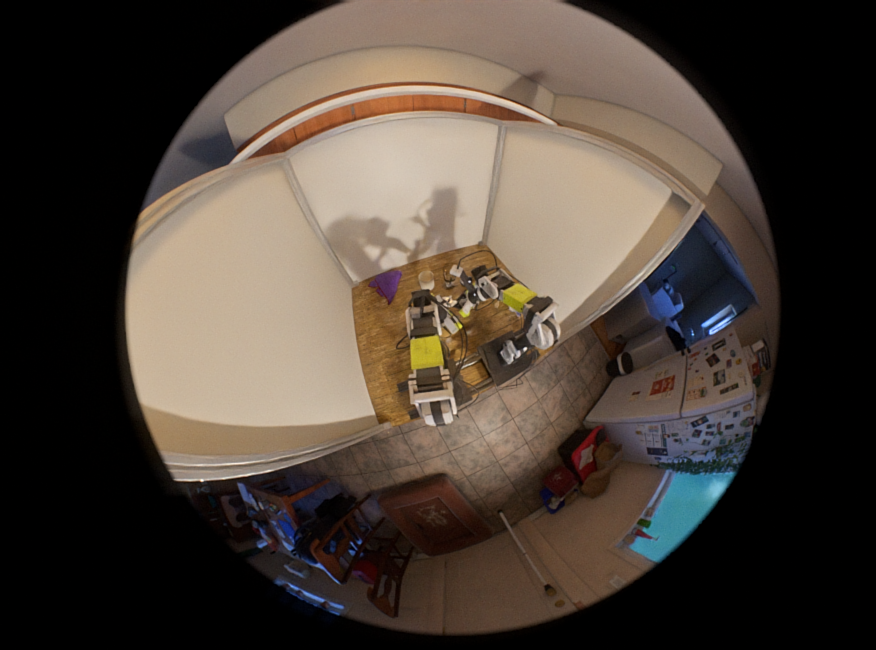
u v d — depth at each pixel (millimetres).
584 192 333
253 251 159
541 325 363
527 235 728
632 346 1267
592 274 460
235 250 101
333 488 626
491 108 483
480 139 473
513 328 800
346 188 459
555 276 663
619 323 1444
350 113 280
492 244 1072
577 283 549
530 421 1204
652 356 871
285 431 129
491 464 988
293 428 153
